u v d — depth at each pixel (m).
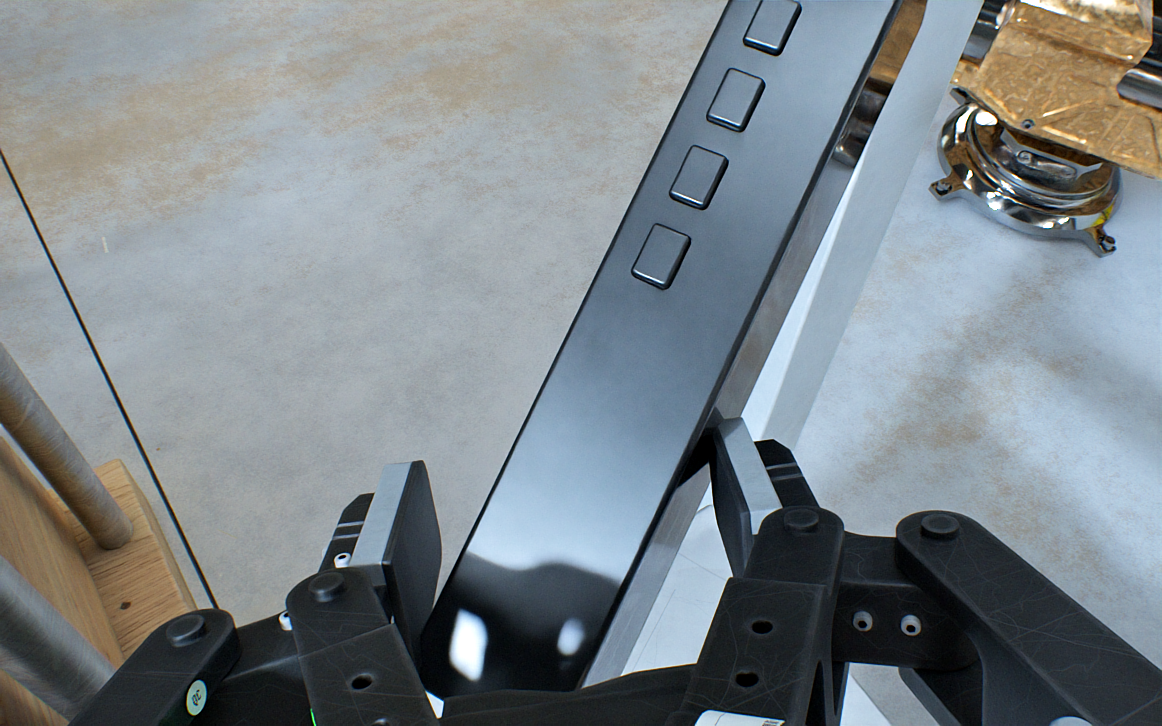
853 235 0.414
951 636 0.133
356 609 0.134
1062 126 1.716
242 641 0.138
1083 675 0.105
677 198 0.163
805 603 0.115
